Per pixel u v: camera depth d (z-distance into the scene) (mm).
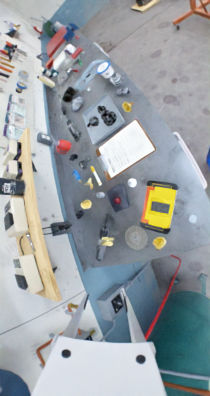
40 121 1050
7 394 108
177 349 393
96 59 916
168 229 526
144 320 908
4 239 517
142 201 640
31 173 492
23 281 344
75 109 959
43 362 298
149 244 601
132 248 630
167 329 554
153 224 571
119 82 746
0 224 531
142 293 1071
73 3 2114
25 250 485
